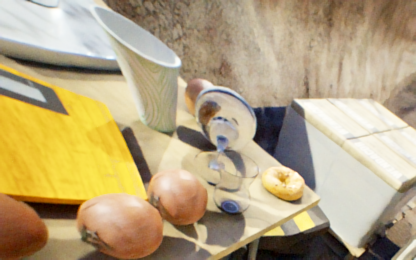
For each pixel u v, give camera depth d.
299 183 0.529
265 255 1.329
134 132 0.468
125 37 0.452
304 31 1.941
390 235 2.109
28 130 0.365
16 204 0.264
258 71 1.701
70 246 0.309
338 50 2.338
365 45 2.692
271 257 1.336
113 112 0.478
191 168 0.469
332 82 2.440
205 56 1.429
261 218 0.459
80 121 0.407
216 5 1.440
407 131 1.958
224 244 0.392
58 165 0.347
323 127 1.415
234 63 1.559
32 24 0.497
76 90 0.474
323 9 2.024
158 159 0.450
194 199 0.344
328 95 2.473
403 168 1.458
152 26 1.269
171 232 0.369
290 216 0.503
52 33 0.506
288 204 0.515
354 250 1.607
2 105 0.375
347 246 1.612
